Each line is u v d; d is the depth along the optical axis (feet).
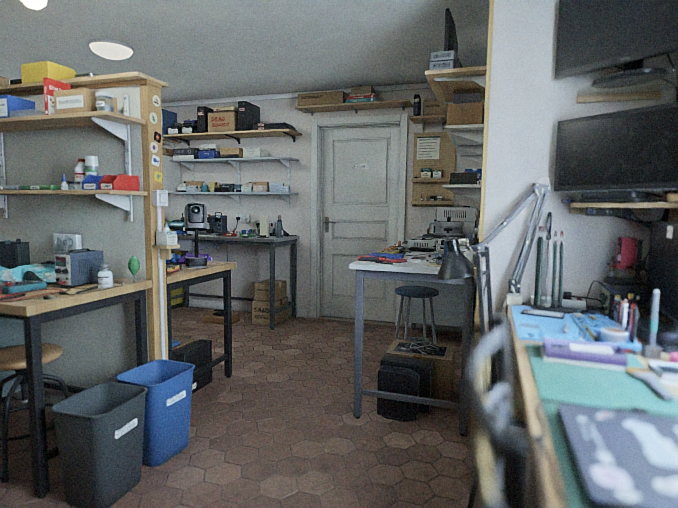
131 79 7.291
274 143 15.651
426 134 13.944
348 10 8.841
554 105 6.535
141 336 7.515
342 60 11.850
